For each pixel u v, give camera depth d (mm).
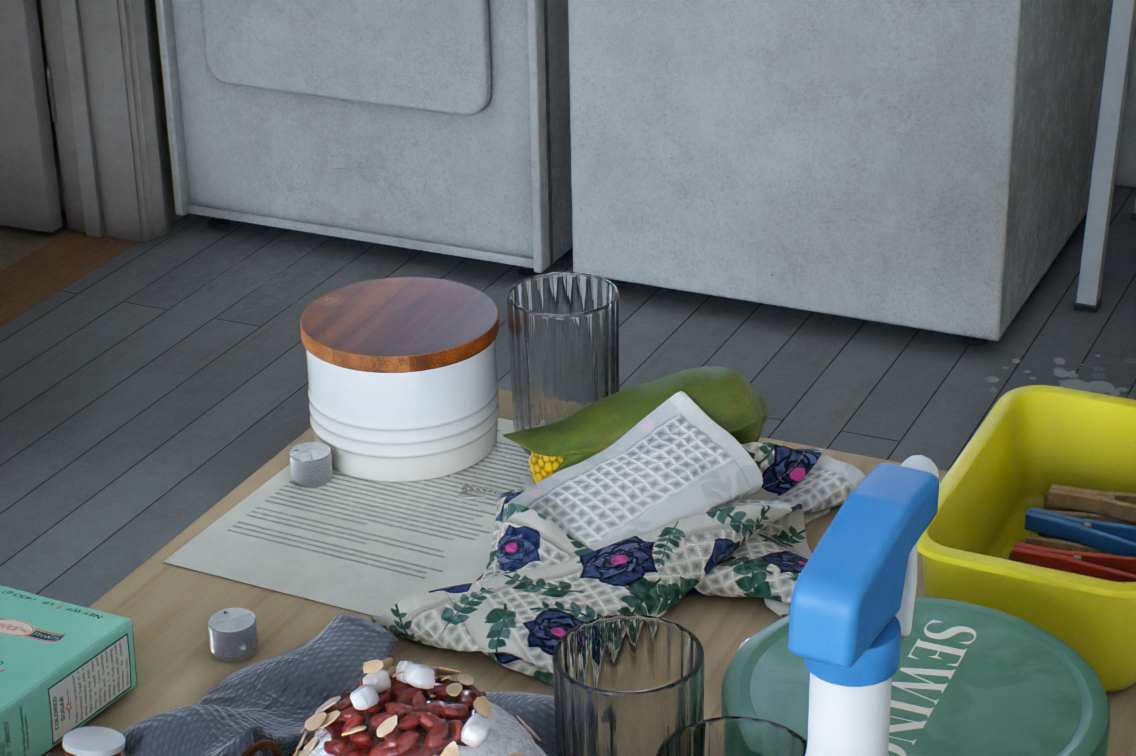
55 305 3647
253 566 1279
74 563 2903
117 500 3053
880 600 820
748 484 1285
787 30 3327
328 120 3737
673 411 1316
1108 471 1303
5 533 2976
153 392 3352
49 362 3452
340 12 3609
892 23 3256
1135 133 3999
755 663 1051
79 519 3007
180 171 3878
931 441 3167
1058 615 1132
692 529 1237
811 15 3303
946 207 3334
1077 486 1314
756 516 1248
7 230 3945
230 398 3329
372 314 1381
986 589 1144
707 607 1232
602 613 1188
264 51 3699
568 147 3664
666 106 3458
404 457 1356
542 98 3543
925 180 3331
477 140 3633
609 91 3489
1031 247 3490
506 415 1447
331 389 1354
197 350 3482
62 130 3860
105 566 2895
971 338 3451
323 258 3805
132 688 1170
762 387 3331
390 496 1350
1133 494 1288
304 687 1143
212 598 1250
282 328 3550
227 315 3599
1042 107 3401
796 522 1294
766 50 3354
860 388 3322
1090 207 3486
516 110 3582
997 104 3239
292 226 3840
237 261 3799
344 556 1287
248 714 1108
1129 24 3349
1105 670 1137
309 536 1308
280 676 1147
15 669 1098
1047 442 1313
